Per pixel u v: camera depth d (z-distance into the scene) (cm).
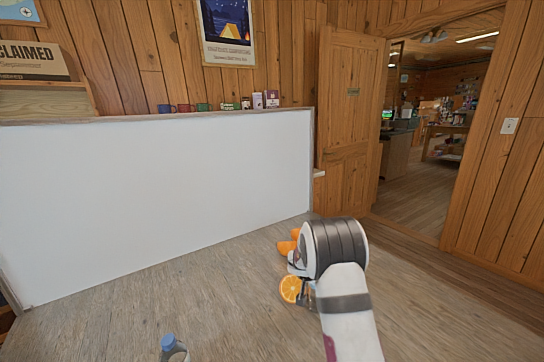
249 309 78.9
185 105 153.2
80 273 89.3
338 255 22.7
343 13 219.9
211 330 72.1
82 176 80.9
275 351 65.1
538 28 145.8
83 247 87.2
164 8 143.4
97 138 80.1
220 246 115.7
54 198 78.7
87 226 86.0
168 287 90.3
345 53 196.6
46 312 82.3
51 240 81.6
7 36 113.4
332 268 22.4
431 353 63.5
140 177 90.7
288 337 68.9
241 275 95.1
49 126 73.2
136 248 97.7
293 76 208.4
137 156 88.1
